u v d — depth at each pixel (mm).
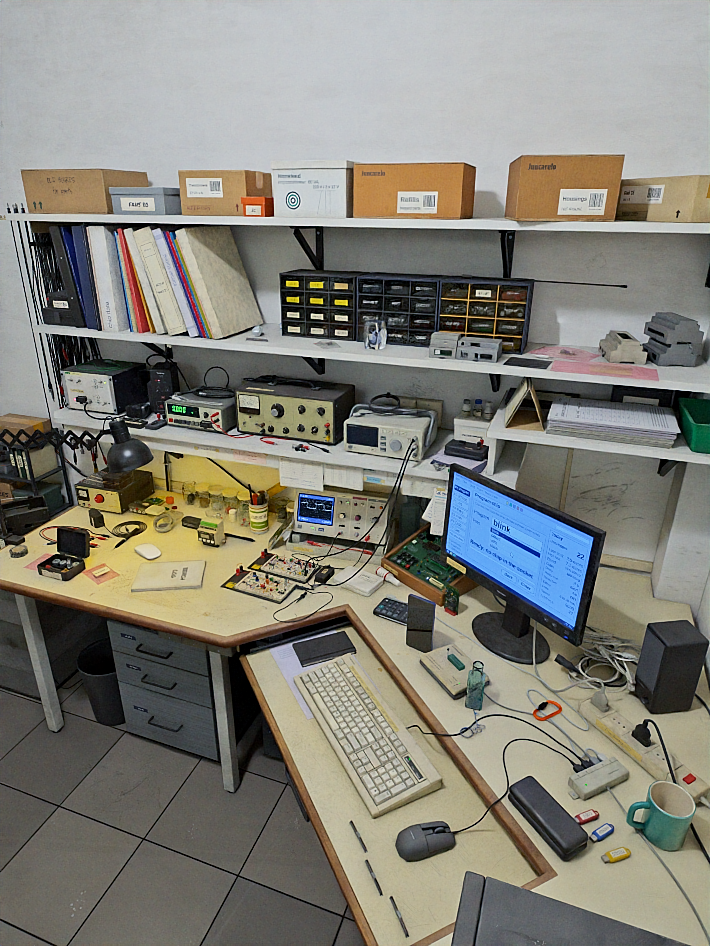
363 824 1285
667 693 1423
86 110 2083
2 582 1938
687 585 1836
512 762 1321
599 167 1359
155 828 1984
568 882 1088
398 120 1769
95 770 2185
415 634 1638
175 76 1939
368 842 1248
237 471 2434
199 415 1997
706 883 1088
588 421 1533
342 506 2082
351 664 1678
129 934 1696
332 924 1723
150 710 2189
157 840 1946
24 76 2114
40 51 2061
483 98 1678
